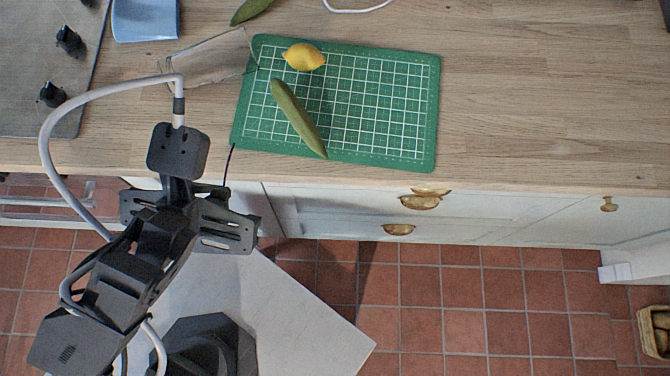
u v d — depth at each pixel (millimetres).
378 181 729
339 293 1546
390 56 790
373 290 1551
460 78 781
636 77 786
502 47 803
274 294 847
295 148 731
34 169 739
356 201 1020
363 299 1541
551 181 720
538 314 1529
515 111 761
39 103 751
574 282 1566
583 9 833
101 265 330
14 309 1517
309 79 774
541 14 827
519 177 722
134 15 776
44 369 343
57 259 1574
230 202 1074
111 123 746
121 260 343
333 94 764
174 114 376
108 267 330
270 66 781
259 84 769
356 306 1534
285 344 819
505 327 1514
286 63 784
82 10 813
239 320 832
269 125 744
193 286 851
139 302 333
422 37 808
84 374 339
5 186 1237
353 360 811
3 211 1247
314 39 804
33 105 749
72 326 334
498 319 1523
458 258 1589
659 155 737
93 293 333
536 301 1543
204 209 431
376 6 822
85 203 890
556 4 835
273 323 830
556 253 1598
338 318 834
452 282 1562
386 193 923
